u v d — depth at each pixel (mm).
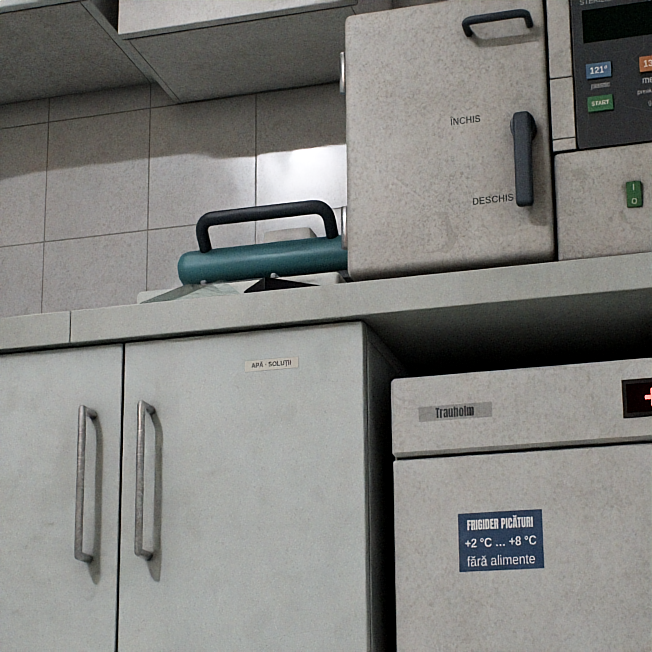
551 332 1888
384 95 1952
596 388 1751
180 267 2243
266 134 2580
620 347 1957
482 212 1879
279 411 1826
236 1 2350
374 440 1833
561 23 1908
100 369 1906
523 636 1712
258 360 1848
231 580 1795
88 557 1840
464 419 1787
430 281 1795
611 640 1684
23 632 1855
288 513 1794
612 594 1695
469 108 1915
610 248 1825
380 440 1864
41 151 2698
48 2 2386
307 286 1915
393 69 1956
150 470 1856
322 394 1815
